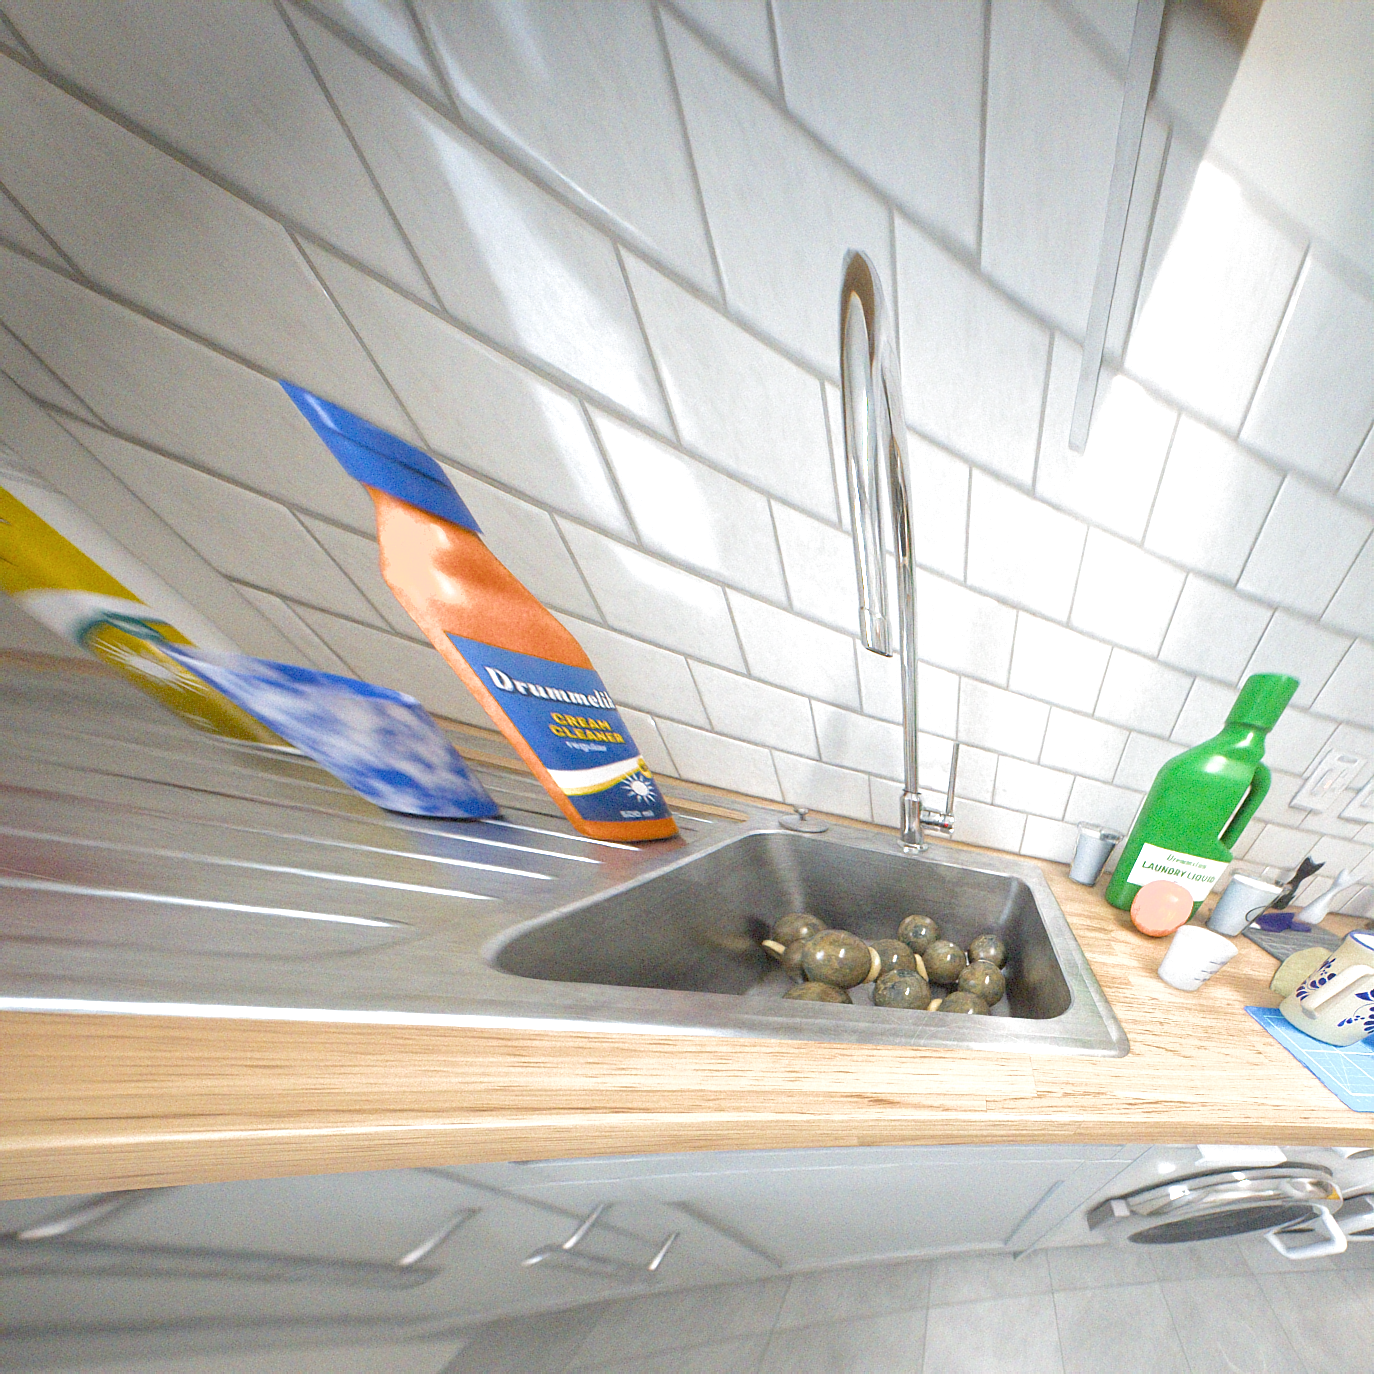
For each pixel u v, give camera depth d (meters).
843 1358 0.682
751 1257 0.517
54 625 0.285
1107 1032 0.271
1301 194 0.332
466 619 0.251
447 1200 0.266
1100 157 0.311
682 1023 0.191
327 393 0.354
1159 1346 0.800
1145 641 0.474
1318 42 0.307
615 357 0.340
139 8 0.291
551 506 0.384
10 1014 0.150
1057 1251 0.893
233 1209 0.252
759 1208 0.390
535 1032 0.175
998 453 0.375
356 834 0.271
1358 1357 0.883
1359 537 0.443
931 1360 0.703
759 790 0.550
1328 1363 0.858
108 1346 0.374
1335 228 0.341
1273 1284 0.958
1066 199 0.316
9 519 0.267
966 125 0.301
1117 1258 0.913
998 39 0.290
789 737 0.508
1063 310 0.339
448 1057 0.160
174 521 0.396
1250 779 0.402
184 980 0.166
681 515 0.386
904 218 0.315
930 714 0.502
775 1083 0.178
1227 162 0.321
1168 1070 0.254
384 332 0.338
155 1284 0.315
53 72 0.302
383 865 0.252
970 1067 0.214
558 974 0.242
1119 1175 0.421
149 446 0.375
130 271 0.332
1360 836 0.709
